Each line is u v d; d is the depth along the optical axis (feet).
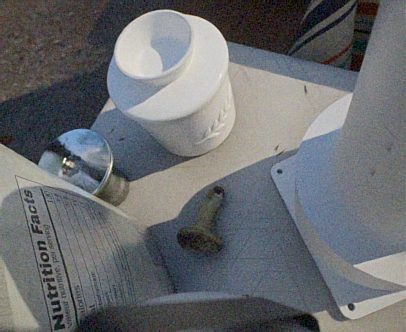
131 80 0.815
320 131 0.696
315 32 1.210
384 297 0.754
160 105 0.770
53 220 0.553
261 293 0.836
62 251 0.527
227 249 0.897
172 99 0.767
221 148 1.015
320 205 0.640
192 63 0.787
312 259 0.837
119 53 0.782
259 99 1.046
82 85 4.741
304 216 0.665
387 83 0.302
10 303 0.396
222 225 0.925
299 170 0.676
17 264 0.441
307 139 0.696
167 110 0.764
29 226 0.500
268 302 0.264
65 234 0.556
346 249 0.601
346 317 0.774
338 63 1.226
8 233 0.457
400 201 0.426
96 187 0.819
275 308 0.246
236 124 1.033
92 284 0.537
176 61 0.807
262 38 1.865
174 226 0.958
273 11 1.918
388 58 0.285
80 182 0.835
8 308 0.390
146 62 0.829
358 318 0.767
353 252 0.596
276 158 0.960
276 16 1.899
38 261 0.476
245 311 0.217
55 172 0.865
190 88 0.766
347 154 0.497
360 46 1.402
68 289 0.493
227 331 0.222
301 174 0.672
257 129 1.009
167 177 1.022
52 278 0.480
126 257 0.677
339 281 0.788
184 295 0.282
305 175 0.669
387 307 0.762
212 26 0.832
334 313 0.782
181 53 0.812
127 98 0.802
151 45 0.843
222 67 0.777
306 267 0.834
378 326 0.752
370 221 0.560
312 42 1.247
